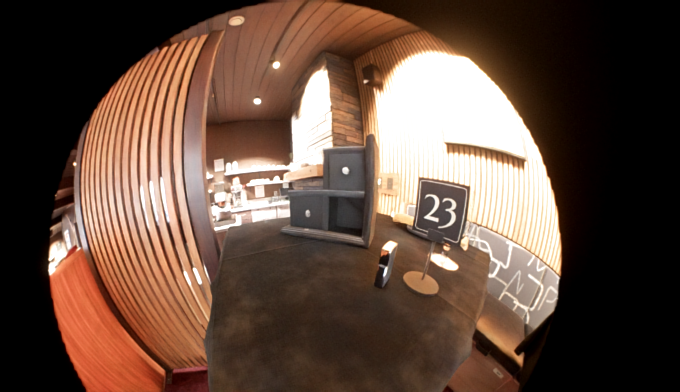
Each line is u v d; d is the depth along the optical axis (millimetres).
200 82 173
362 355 106
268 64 805
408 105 640
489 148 247
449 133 470
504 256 346
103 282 236
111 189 178
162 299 409
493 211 403
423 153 775
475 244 559
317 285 202
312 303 171
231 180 3007
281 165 3322
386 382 79
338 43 422
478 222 535
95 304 179
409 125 748
